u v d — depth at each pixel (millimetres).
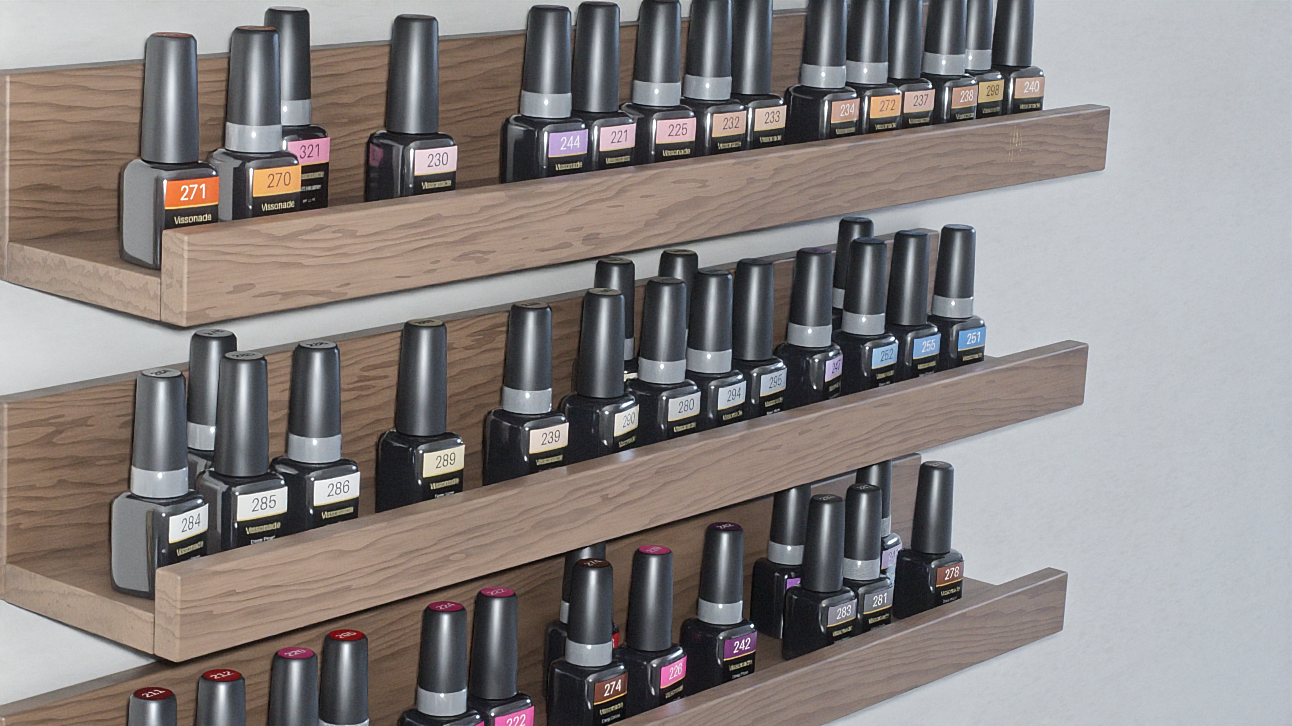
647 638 1199
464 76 1145
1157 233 1624
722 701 1205
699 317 1196
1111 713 1686
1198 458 1711
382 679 1173
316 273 976
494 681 1131
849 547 1314
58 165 996
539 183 1061
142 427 971
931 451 1483
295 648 1054
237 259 947
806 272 1252
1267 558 1807
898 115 1256
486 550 1070
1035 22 1485
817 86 1225
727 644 1236
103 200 1014
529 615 1238
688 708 1190
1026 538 1574
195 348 1033
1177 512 1703
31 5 990
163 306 939
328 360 1023
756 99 1188
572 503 1104
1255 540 1789
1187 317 1669
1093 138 1353
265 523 1009
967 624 1345
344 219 982
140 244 952
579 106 1118
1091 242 1569
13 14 985
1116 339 1610
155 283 940
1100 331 1594
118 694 1063
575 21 1209
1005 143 1294
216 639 971
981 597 1361
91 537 1039
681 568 1316
